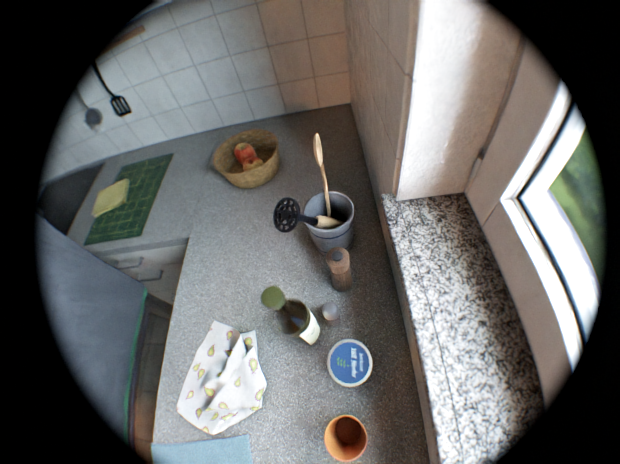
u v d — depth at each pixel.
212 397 0.527
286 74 0.955
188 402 0.527
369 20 0.450
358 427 0.463
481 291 0.388
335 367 0.429
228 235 0.777
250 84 0.976
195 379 0.556
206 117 1.081
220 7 0.730
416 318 0.383
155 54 0.826
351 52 0.780
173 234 0.815
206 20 0.759
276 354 0.567
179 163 1.030
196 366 0.573
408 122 0.359
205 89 0.973
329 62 0.926
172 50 0.826
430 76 0.301
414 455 0.423
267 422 0.492
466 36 0.257
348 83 1.002
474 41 0.261
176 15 0.725
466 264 0.417
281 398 0.515
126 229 0.864
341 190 0.808
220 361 0.568
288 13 0.772
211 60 0.880
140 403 1.343
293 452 0.456
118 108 0.942
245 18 0.772
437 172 0.449
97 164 1.167
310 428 0.477
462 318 0.371
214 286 0.687
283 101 1.051
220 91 0.988
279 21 0.791
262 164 0.798
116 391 0.635
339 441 0.443
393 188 0.508
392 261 0.613
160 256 0.931
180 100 0.999
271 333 0.595
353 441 0.450
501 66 0.285
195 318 0.643
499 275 0.396
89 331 0.604
